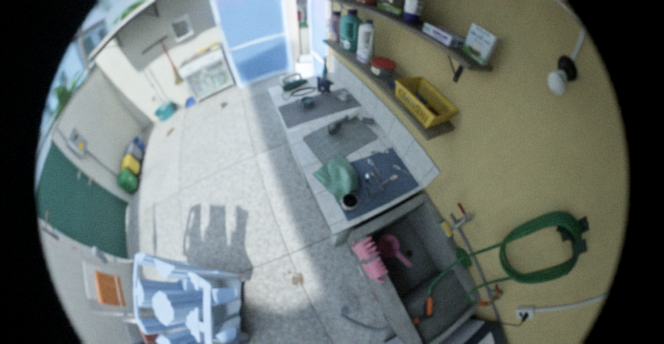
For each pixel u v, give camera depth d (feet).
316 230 5.755
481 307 2.531
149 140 7.653
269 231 5.692
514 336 1.411
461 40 1.245
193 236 5.429
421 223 3.829
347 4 2.106
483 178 2.120
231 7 4.844
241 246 5.419
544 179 1.127
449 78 1.987
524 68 0.895
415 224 4.094
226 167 6.740
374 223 3.301
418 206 3.514
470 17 1.111
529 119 1.127
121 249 4.145
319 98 4.703
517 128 1.335
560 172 0.875
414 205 3.461
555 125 0.803
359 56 2.948
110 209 4.126
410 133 3.355
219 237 5.499
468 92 1.814
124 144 5.922
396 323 2.780
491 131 1.731
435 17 1.545
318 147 3.939
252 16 5.792
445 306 2.669
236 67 7.879
